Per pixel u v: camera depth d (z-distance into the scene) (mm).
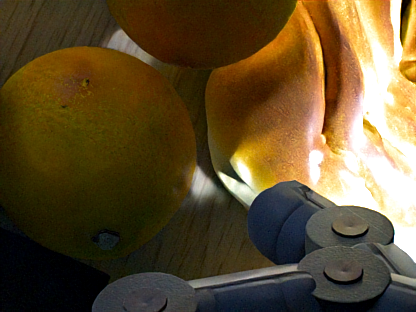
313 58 315
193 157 281
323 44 319
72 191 256
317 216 146
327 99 317
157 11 278
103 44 328
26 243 281
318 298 113
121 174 257
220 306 112
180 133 274
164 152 266
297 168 316
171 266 342
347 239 140
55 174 256
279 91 314
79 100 258
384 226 142
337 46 316
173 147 269
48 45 320
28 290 282
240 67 322
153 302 112
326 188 322
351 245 138
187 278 345
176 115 275
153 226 273
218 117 324
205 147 345
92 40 326
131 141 259
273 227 151
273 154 316
